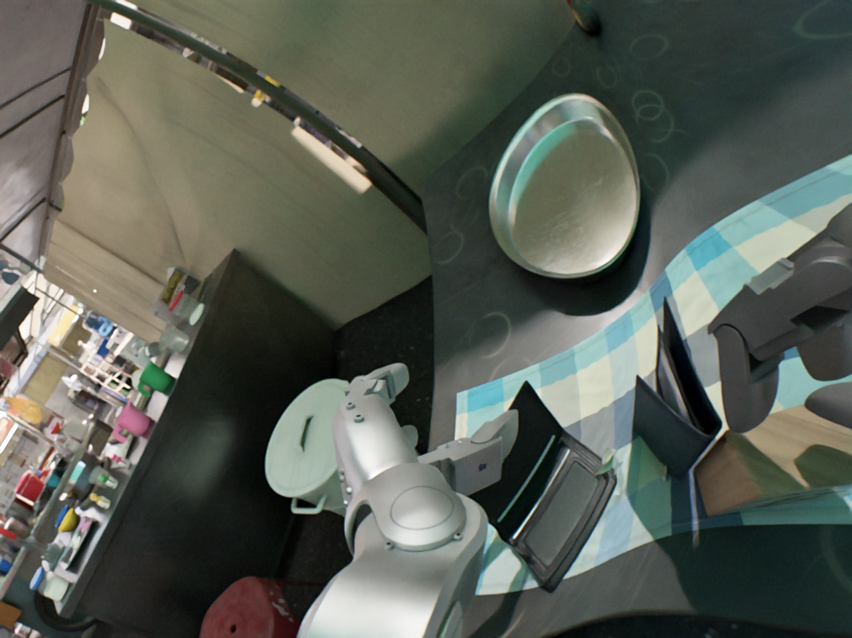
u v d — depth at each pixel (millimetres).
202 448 1237
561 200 208
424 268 1274
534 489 157
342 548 1017
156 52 1132
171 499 1132
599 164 121
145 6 994
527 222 269
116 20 2369
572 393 155
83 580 925
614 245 111
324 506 916
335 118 1032
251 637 641
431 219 482
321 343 1616
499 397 247
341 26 773
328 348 1619
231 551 1108
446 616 58
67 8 1853
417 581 70
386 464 146
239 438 1294
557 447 149
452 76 679
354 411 190
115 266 2274
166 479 1156
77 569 978
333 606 79
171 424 1241
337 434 194
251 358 1454
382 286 1462
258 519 1183
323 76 930
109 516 1036
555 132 210
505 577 137
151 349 1871
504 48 476
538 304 231
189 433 1246
